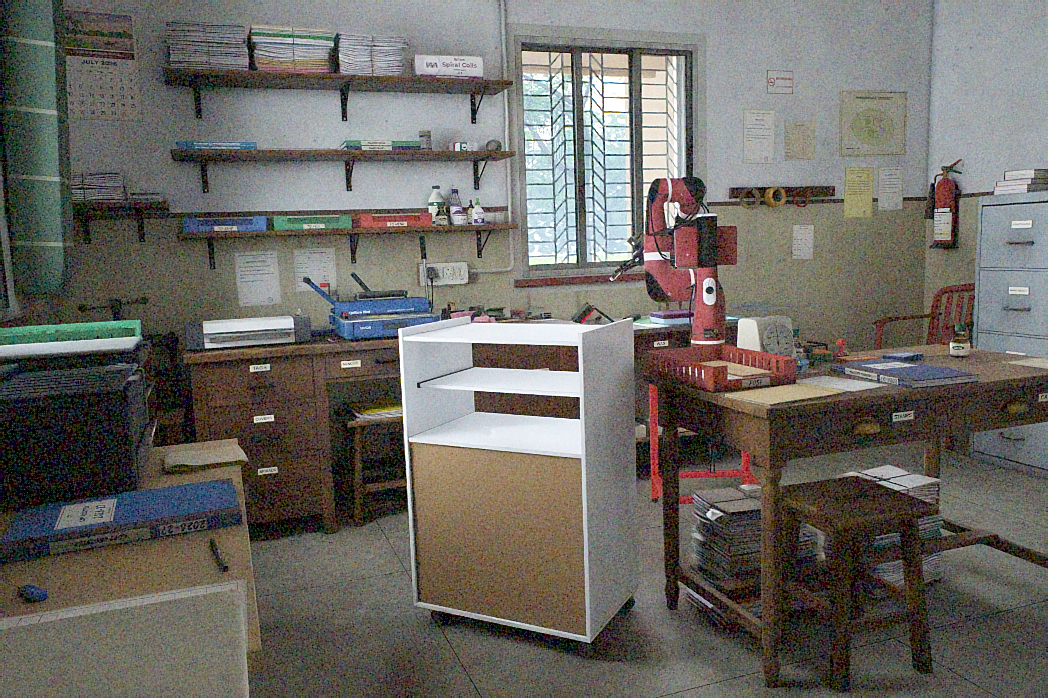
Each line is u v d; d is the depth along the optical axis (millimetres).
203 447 1845
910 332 5151
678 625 2506
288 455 3328
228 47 3399
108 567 1157
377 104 3859
